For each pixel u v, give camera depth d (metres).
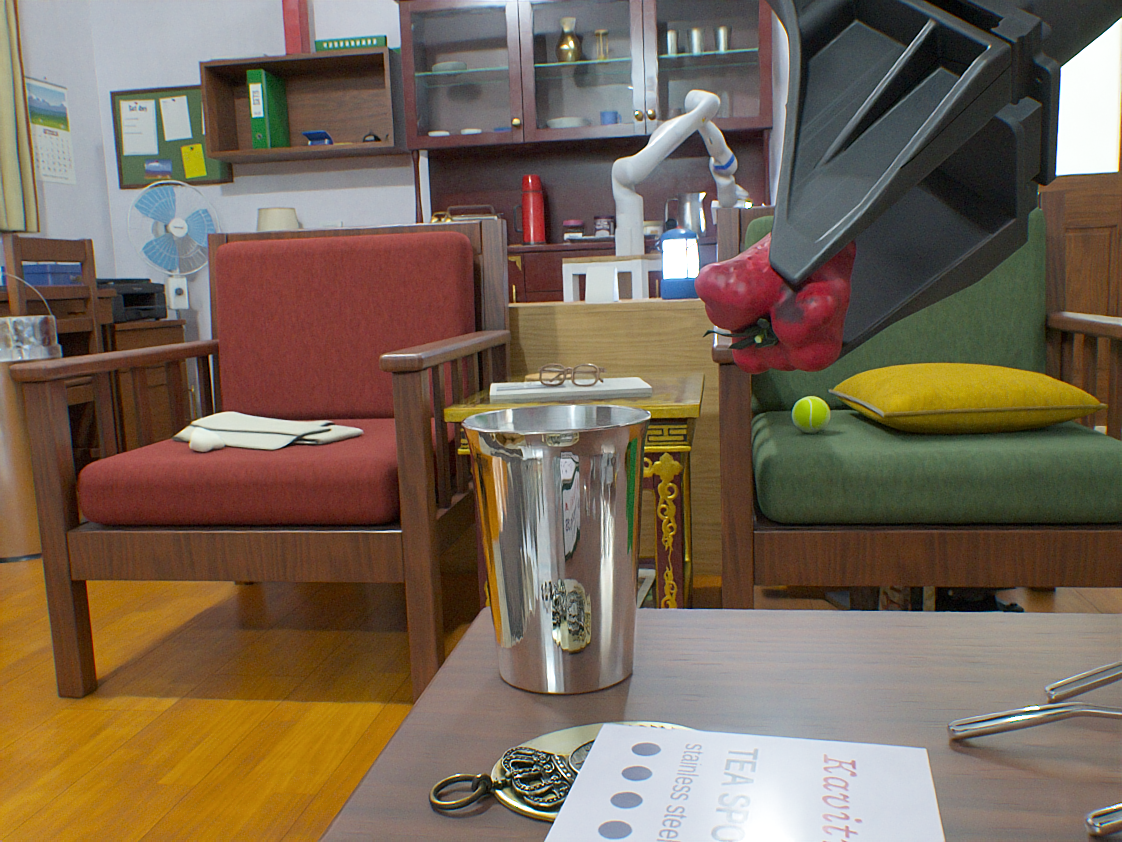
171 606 2.339
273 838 1.328
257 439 1.903
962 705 0.363
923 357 2.049
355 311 2.228
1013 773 0.314
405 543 1.681
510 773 0.314
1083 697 0.366
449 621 2.158
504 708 0.376
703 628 0.453
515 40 3.995
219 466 1.739
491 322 2.290
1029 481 1.525
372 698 1.769
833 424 1.875
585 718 0.365
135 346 3.872
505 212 4.406
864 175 0.281
